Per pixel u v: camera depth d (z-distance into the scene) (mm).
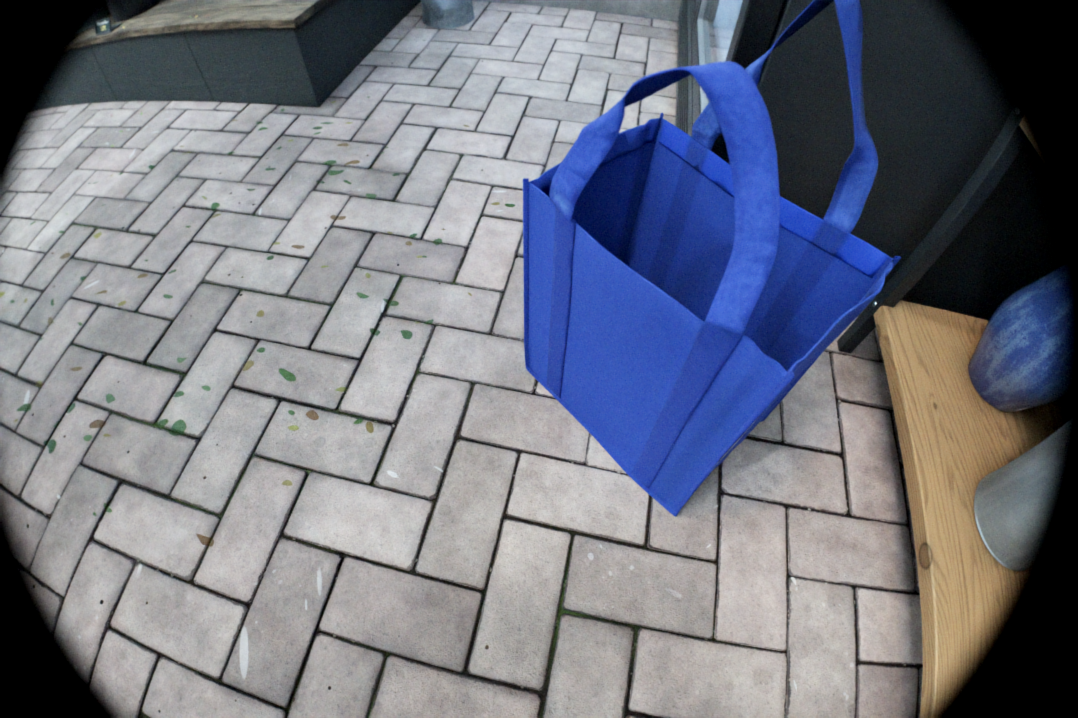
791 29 417
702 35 989
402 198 1090
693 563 660
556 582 648
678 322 441
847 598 626
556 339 679
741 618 619
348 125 1266
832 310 554
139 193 1125
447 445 758
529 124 1262
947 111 562
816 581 642
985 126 556
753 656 590
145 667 564
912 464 599
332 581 645
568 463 743
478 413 789
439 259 983
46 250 1020
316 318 897
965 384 659
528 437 766
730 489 721
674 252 713
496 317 905
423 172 1144
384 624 615
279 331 880
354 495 712
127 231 1051
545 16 1681
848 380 826
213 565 650
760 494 715
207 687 559
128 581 632
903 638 590
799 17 396
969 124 563
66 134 1330
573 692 573
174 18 1169
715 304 400
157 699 542
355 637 604
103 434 757
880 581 637
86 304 920
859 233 762
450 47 1528
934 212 690
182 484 714
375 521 691
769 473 733
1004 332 571
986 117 545
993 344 592
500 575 652
